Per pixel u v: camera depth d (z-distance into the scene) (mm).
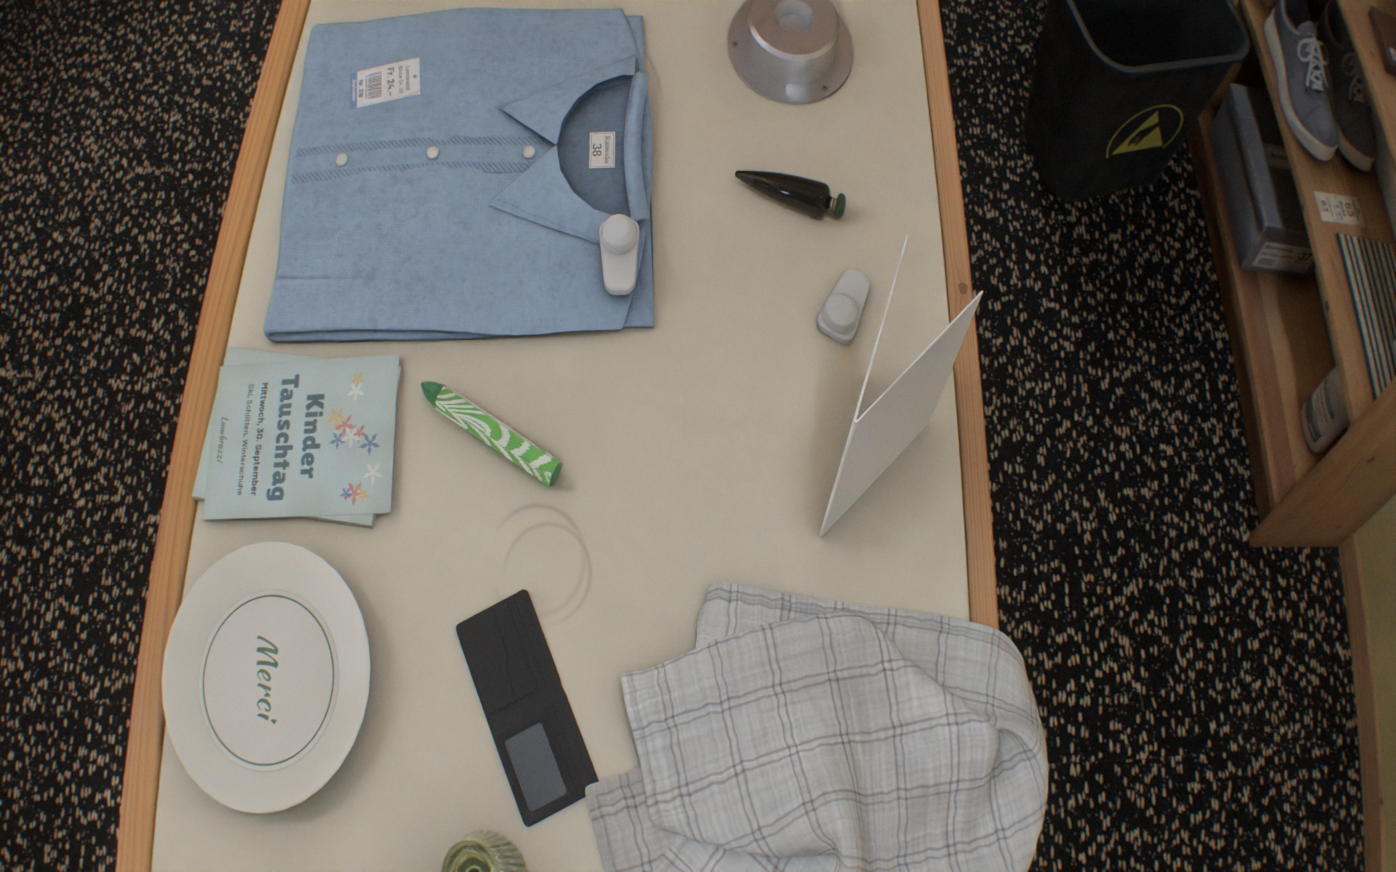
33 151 1973
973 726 659
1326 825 1519
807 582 727
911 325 802
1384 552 1549
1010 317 1857
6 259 1871
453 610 714
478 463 753
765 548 735
